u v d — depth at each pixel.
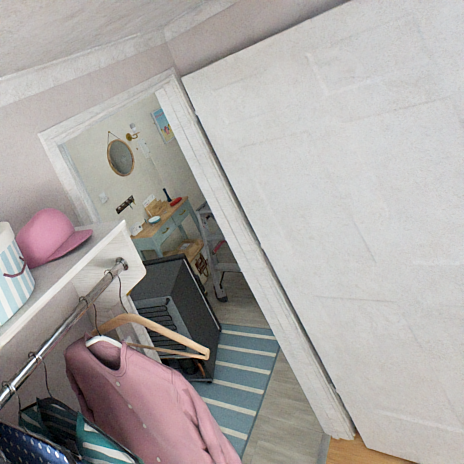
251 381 2.742
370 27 1.502
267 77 1.768
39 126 1.425
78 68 1.627
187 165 4.756
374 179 1.665
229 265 3.548
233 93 1.882
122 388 1.000
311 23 1.603
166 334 1.014
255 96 1.825
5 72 1.221
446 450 1.885
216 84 1.916
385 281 1.776
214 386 2.829
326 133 1.702
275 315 2.185
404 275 1.723
